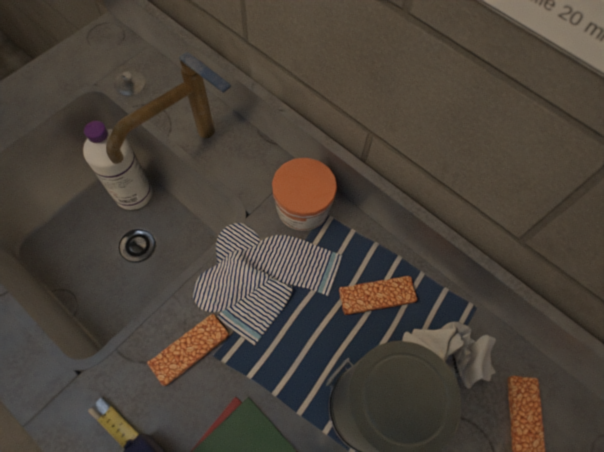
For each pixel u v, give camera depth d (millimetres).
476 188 606
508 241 637
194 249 1014
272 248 783
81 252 1001
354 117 684
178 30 844
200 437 664
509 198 576
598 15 358
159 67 935
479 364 678
